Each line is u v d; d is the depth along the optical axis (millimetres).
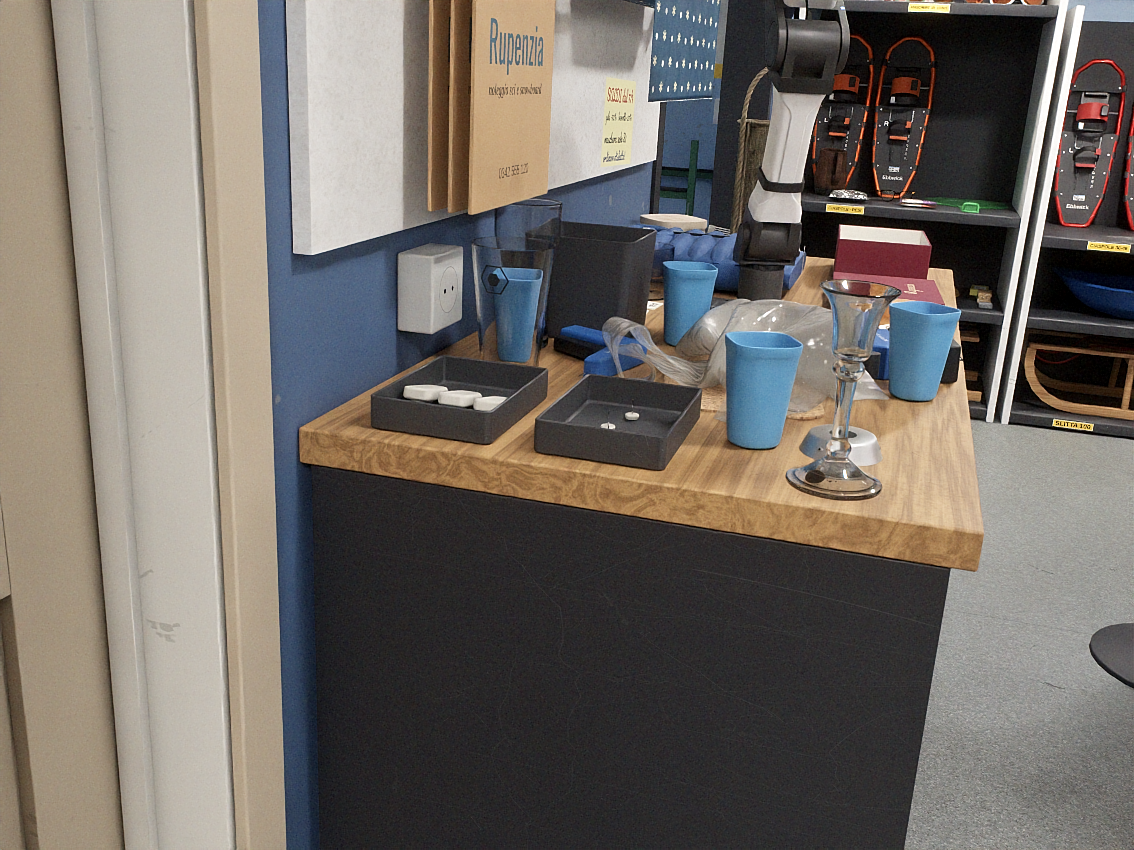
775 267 1576
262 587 979
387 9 1043
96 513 942
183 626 961
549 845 1075
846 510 896
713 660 967
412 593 1040
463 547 1009
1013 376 4231
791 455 1019
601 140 1800
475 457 980
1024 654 2555
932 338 1176
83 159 845
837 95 4518
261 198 895
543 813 1066
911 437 1089
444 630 1041
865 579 905
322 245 986
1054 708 2340
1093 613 2774
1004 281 4377
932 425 1130
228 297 870
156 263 866
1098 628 2698
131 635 966
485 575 1011
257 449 940
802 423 1115
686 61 1744
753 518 919
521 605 1009
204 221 853
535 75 1231
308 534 1076
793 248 1541
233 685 971
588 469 957
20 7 792
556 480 963
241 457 918
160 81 820
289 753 1101
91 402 907
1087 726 2281
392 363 1205
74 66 824
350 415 1067
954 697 2360
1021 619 2722
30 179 822
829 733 954
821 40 1377
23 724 898
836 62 1389
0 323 813
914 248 1845
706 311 1380
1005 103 4464
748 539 926
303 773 1136
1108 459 3942
